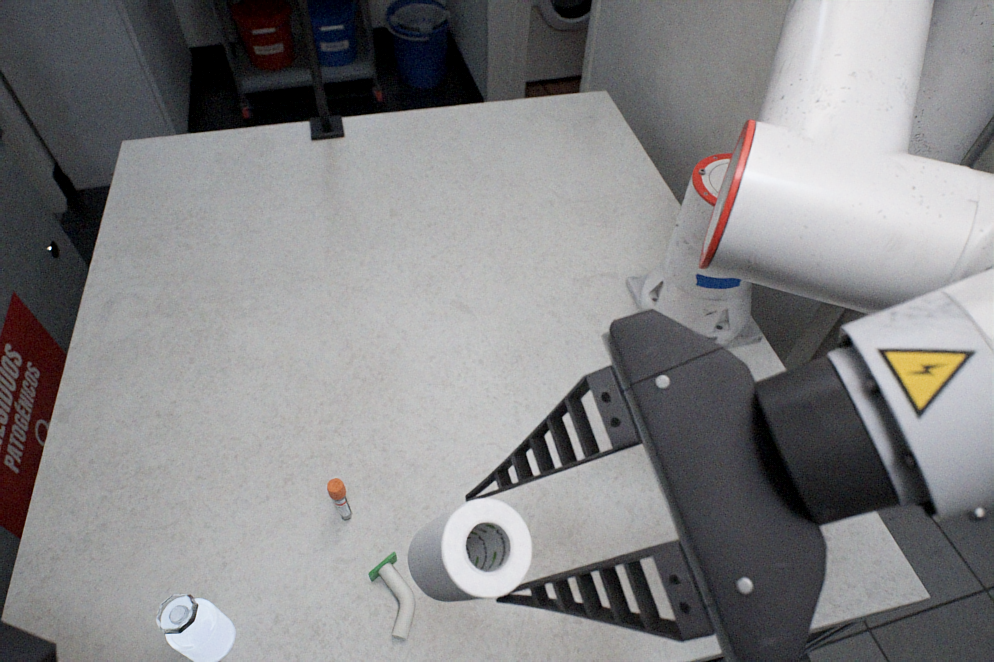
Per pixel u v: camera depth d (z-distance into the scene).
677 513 0.268
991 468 0.198
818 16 0.329
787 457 0.227
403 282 0.921
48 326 1.068
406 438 0.755
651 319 0.275
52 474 0.716
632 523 0.693
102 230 0.981
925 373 0.205
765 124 0.306
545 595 0.300
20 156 2.075
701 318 0.807
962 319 0.207
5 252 0.981
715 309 0.797
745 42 0.953
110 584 0.640
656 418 0.268
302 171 1.086
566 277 0.934
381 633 0.616
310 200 1.036
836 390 0.226
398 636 0.602
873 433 0.215
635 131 1.358
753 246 0.299
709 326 0.812
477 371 0.821
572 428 0.769
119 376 0.805
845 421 0.220
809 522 0.238
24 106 2.076
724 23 0.992
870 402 0.217
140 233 0.978
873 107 0.296
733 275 0.324
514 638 0.615
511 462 0.312
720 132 1.060
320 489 0.711
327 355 0.833
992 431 0.195
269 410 0.777
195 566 0.654
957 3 0.507
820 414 0.225
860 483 0.220
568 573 0.286
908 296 0.287
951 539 1.546
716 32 1.016
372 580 0.644
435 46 2.708
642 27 1.241
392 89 2.842
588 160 1.122
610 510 0.702
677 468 0.262
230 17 2.530
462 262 0.950
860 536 0.688
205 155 1.111
